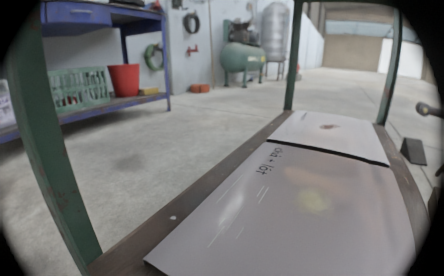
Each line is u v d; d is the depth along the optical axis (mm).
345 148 642
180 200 440
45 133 211
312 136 744
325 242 302
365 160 611
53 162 225
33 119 197
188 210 411
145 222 378
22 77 178
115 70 1561
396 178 507
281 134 773
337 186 444
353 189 432
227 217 363
